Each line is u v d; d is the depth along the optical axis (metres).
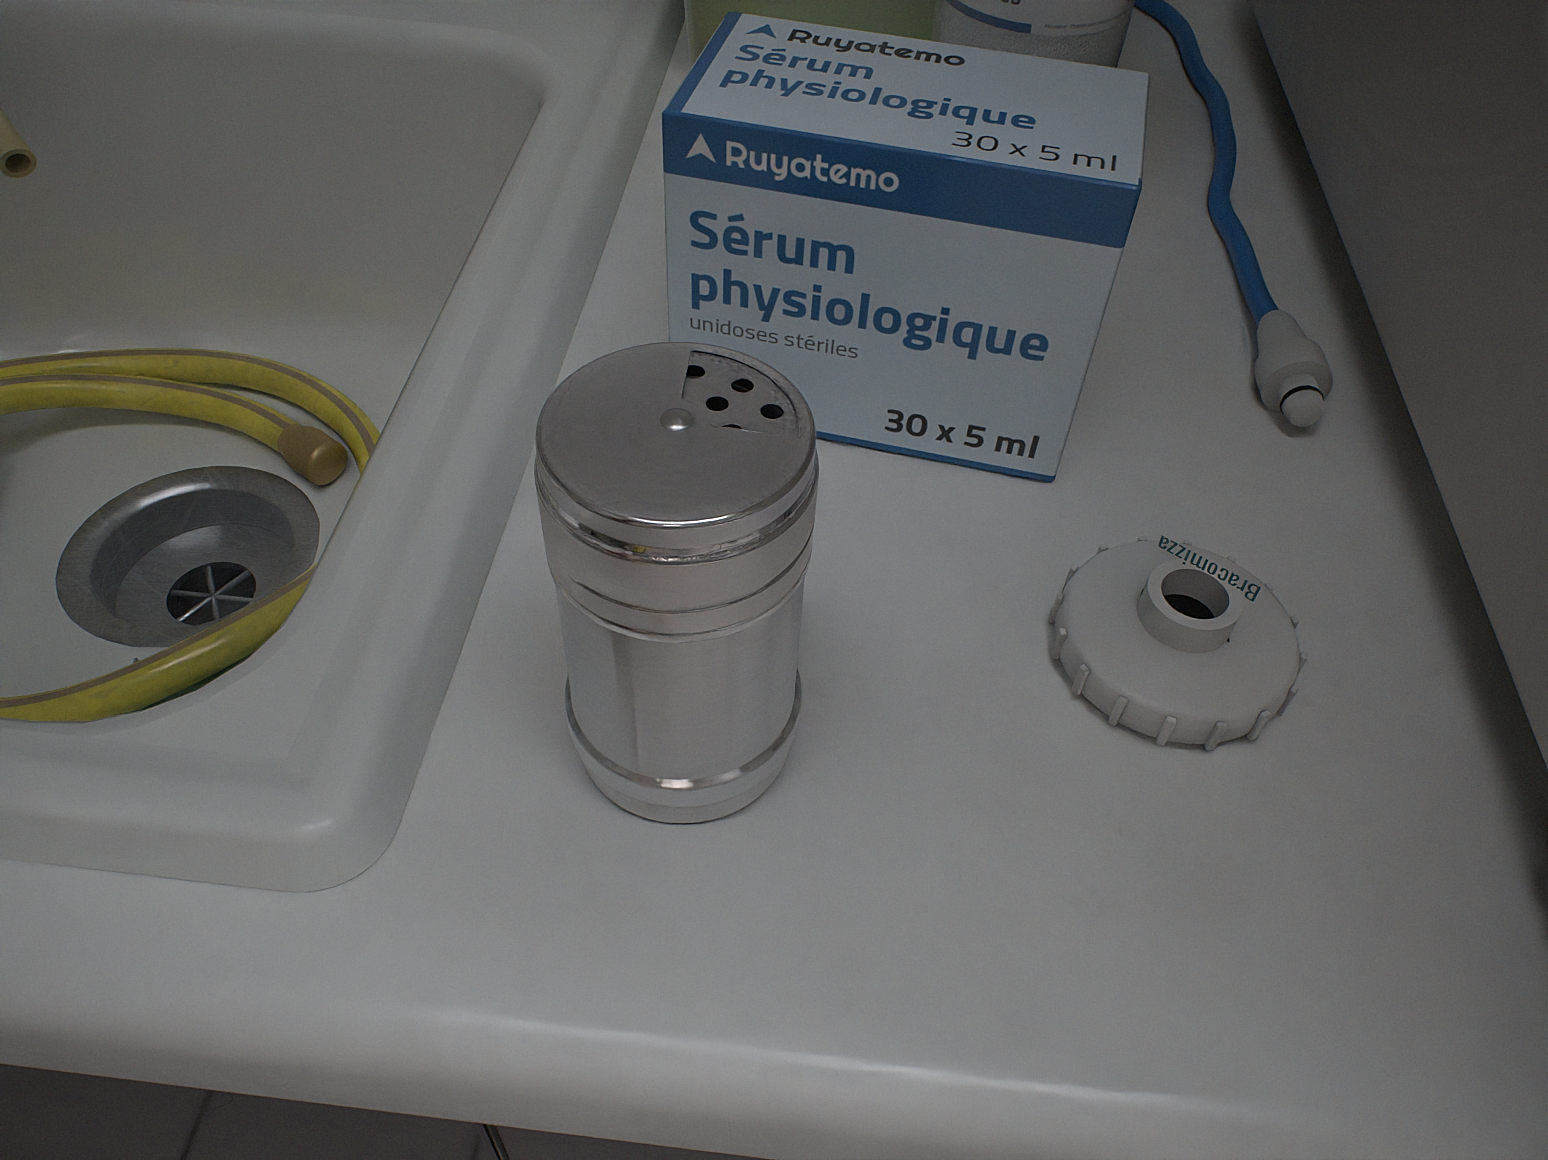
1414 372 0.342
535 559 0.323
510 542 0.327
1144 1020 0.245
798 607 0.239
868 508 0.341
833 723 0.291
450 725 0.286
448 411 0.344
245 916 0.252
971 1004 0.246
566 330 0.383
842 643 0.308
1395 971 0.254
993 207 0.290
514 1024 0.240
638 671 0.228
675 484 0.203
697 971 0.248
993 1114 0.234
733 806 0.269
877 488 0.346
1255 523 0.343
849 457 0.355
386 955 0.248
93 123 0.546
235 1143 0.368
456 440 0.332
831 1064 0.237
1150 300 0.414
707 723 0.241
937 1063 0.237
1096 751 0.288
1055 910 0.260
